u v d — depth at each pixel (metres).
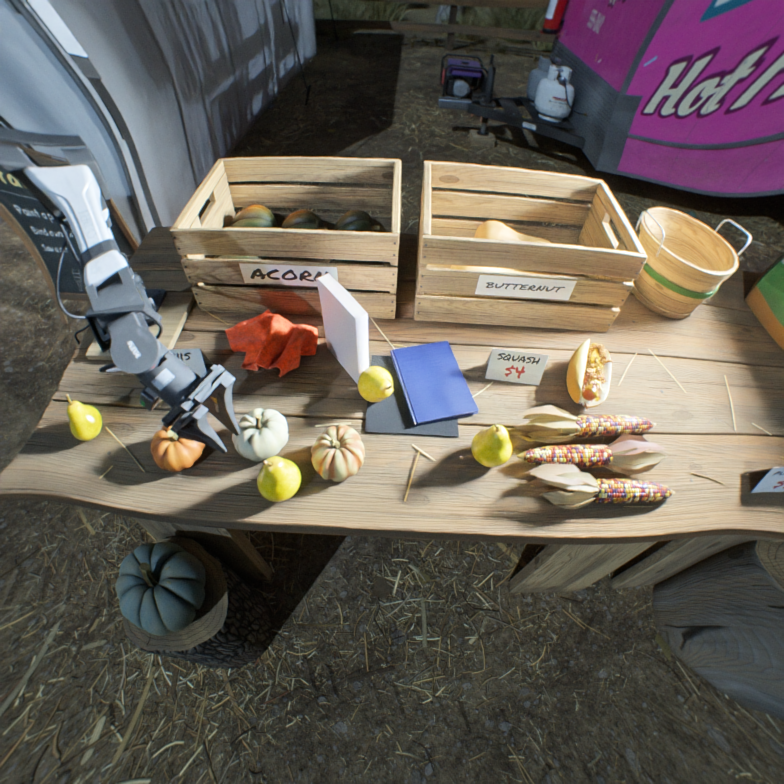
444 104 3.401
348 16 7.284
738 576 1.055
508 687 1.252
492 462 0.713
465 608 1.415
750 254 2.925
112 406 0.805
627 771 1.139
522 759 1.126
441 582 1.465
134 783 1.104
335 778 1.086
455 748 1.134
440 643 1.344
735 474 0.748
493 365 0.853
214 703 1.176
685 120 2.548
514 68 5.835
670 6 2.199
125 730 1.148
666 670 1.273
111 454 0.732
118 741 1.140
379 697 1.230
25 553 1.422
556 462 0.728
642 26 2.309
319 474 0.728
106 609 1.318
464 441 0.779
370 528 0.676
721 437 0.802
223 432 0.772
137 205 2.194
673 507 0.709
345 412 0.809
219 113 3.029
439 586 1.457
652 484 0.700
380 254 0.830
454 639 1.353
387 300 0.922
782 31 2.356
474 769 1.108
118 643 1.258
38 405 1.826
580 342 0.948
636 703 1.217
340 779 1.086
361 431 0.784
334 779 1.085
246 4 3.271
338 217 1.105
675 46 2.296
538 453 0.731
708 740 1.204
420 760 1.114
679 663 1.287
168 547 0.932
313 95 4.440
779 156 2.758
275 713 1.173
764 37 2.351
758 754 1.215
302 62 5.218
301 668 1.275
